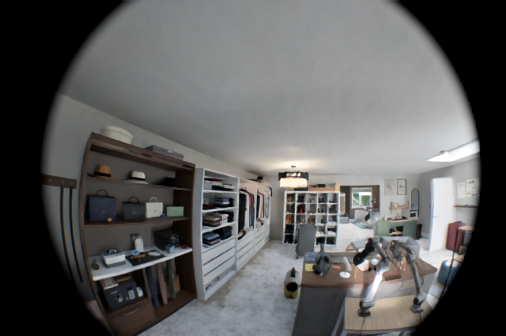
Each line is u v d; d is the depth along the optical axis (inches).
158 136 62.62
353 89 28.69
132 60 17.84
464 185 48.31
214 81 30.51
